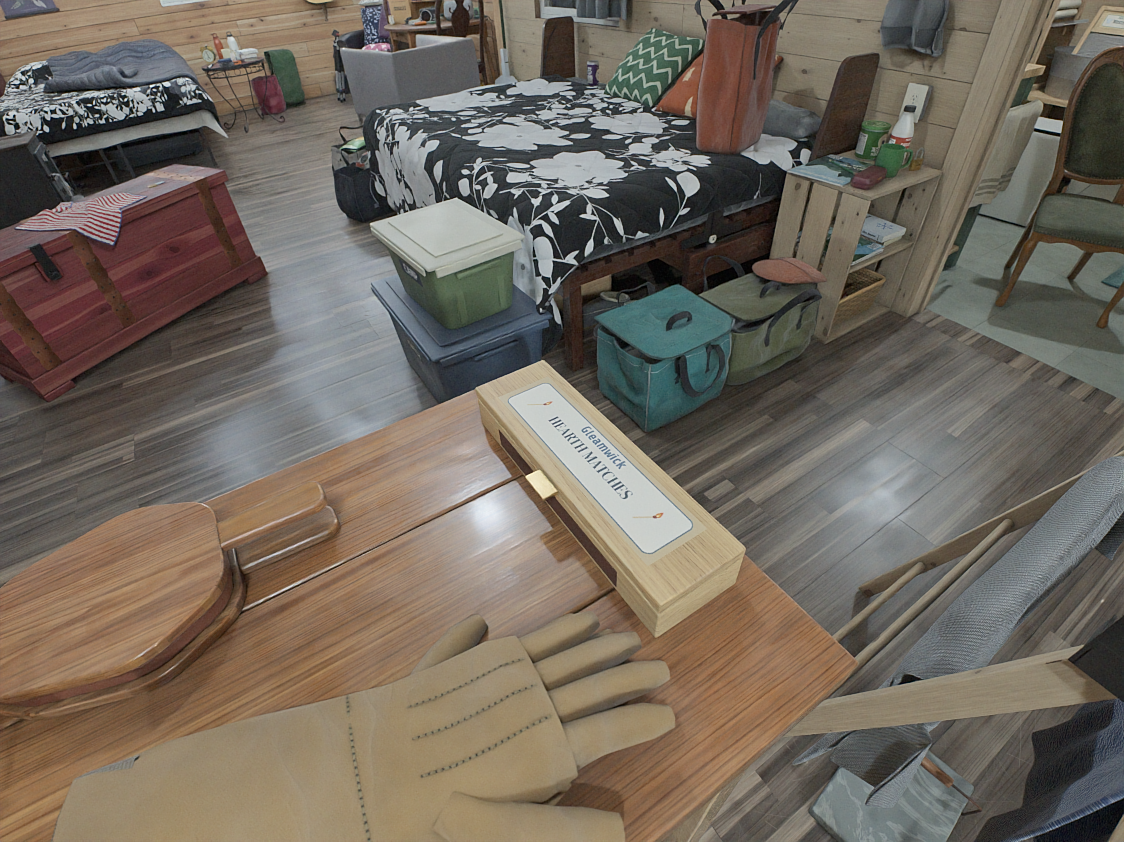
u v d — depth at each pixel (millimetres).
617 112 2462
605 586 445
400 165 2481
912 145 1881
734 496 1518
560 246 1591
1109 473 679
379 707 327
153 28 5040
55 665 367
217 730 319
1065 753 644
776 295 1801
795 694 374
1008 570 591
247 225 3237
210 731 319
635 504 444
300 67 5878
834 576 1317
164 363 2161
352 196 3018
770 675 385
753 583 440
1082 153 2016
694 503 442
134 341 2225
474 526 497
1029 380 1826
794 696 373
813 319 1898
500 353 1665
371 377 2016
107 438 1832
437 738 314
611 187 1681
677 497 447
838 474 1558
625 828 321
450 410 620
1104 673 306
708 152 1951
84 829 262
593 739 312
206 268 2431
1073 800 539
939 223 1899
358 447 582
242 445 1772
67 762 357
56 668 365
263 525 449
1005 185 2105
